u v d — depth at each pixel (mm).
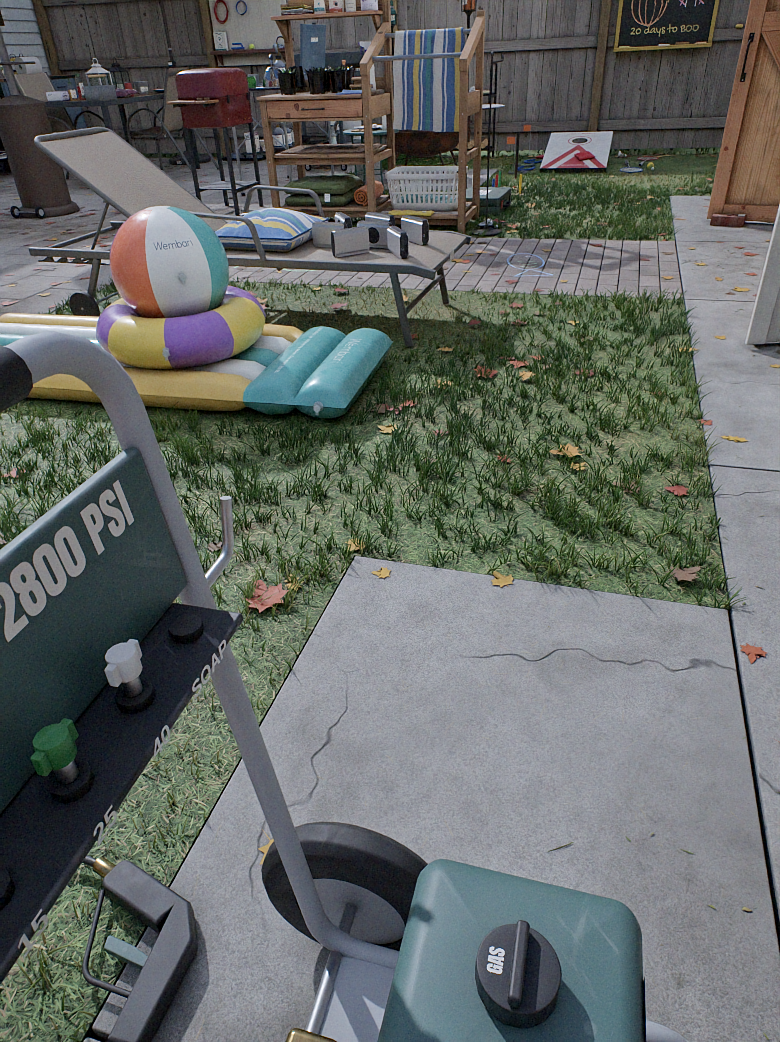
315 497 1930
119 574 473
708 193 5515
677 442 2161
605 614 1519
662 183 5982
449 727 1283
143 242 2303
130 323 2380
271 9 7797
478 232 4655
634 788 1164
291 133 6312
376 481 2012
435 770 1208
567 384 2488
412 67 4542
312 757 1240
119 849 1115
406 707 1326
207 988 941
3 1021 924
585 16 7104
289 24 4749
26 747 403
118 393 468
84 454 2251
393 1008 479
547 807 1141
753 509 1833
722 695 1321
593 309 3187
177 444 2265
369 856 825
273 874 886
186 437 2325
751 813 1120
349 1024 790
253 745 660
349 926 872
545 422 2312
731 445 2123
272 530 1847
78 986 954
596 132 7149
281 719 1314
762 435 2168
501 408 2332
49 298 3767
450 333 3050
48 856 369
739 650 1417
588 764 1206
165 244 2305
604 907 525
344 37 7792
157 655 489
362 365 2473
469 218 4811
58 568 421
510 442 2184
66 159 3084
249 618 1544
